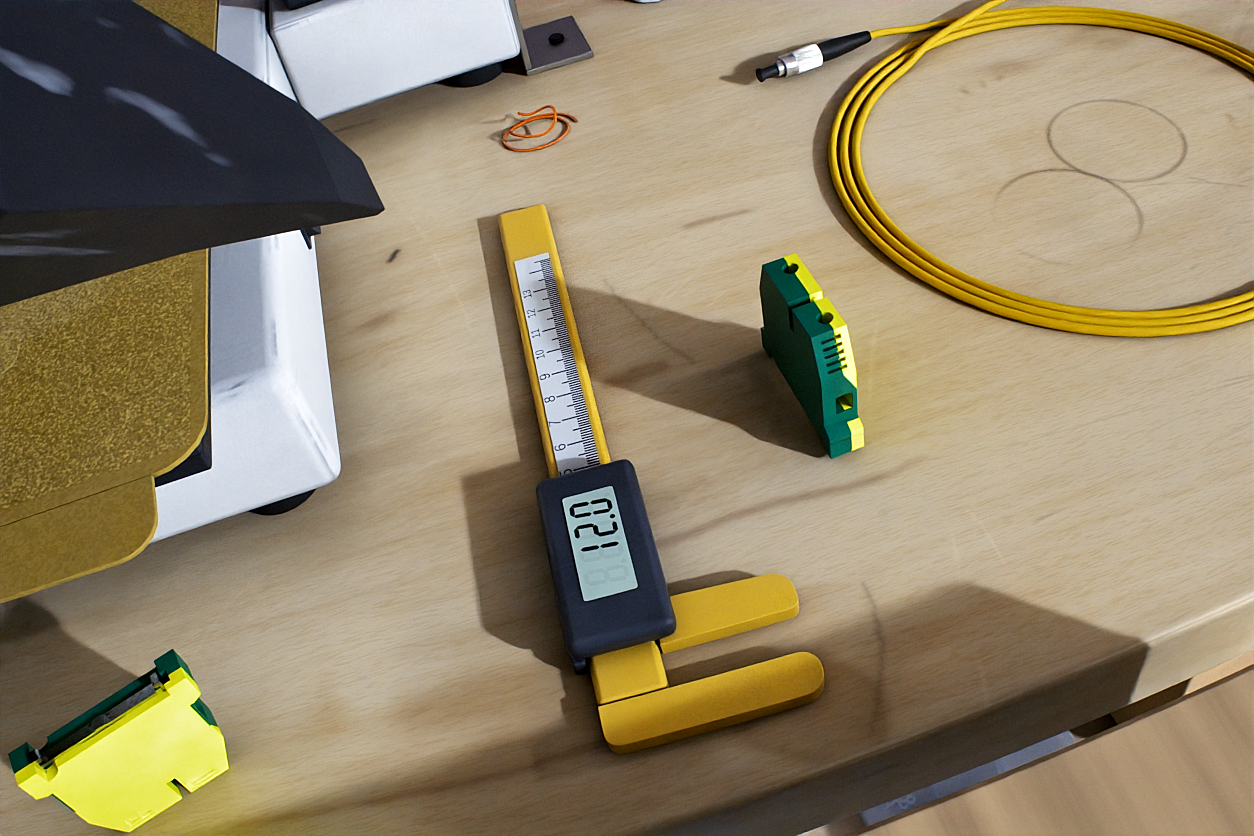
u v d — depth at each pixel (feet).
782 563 0.979
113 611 1.069
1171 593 0.887
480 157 1.465
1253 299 1.067
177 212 0.376
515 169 1.432
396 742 0.926
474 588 1.017
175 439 0.727
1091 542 0.934
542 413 1.122
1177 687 2.436
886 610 0.930
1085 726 2.828
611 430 1.114
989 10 1.510
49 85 0.344
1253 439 0.969
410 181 1.458
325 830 0.881
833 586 0.955
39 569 0.671
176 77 0.418
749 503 1.027
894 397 1.079
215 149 0.413
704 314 1.198
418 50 1.478
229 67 0.461
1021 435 1.022
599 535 0.978
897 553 0.964
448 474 1.112
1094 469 0.983
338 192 0.481
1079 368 1.062
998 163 1.284
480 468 1.110
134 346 0.801
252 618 1.036
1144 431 0.999
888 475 1.020
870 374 1.104
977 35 1.471
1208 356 1.042
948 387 1.075
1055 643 0.880
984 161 1.290
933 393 1.074
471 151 1.478
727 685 0.893
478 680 0.953
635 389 1.144
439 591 1.021
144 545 0.671
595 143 1.440
